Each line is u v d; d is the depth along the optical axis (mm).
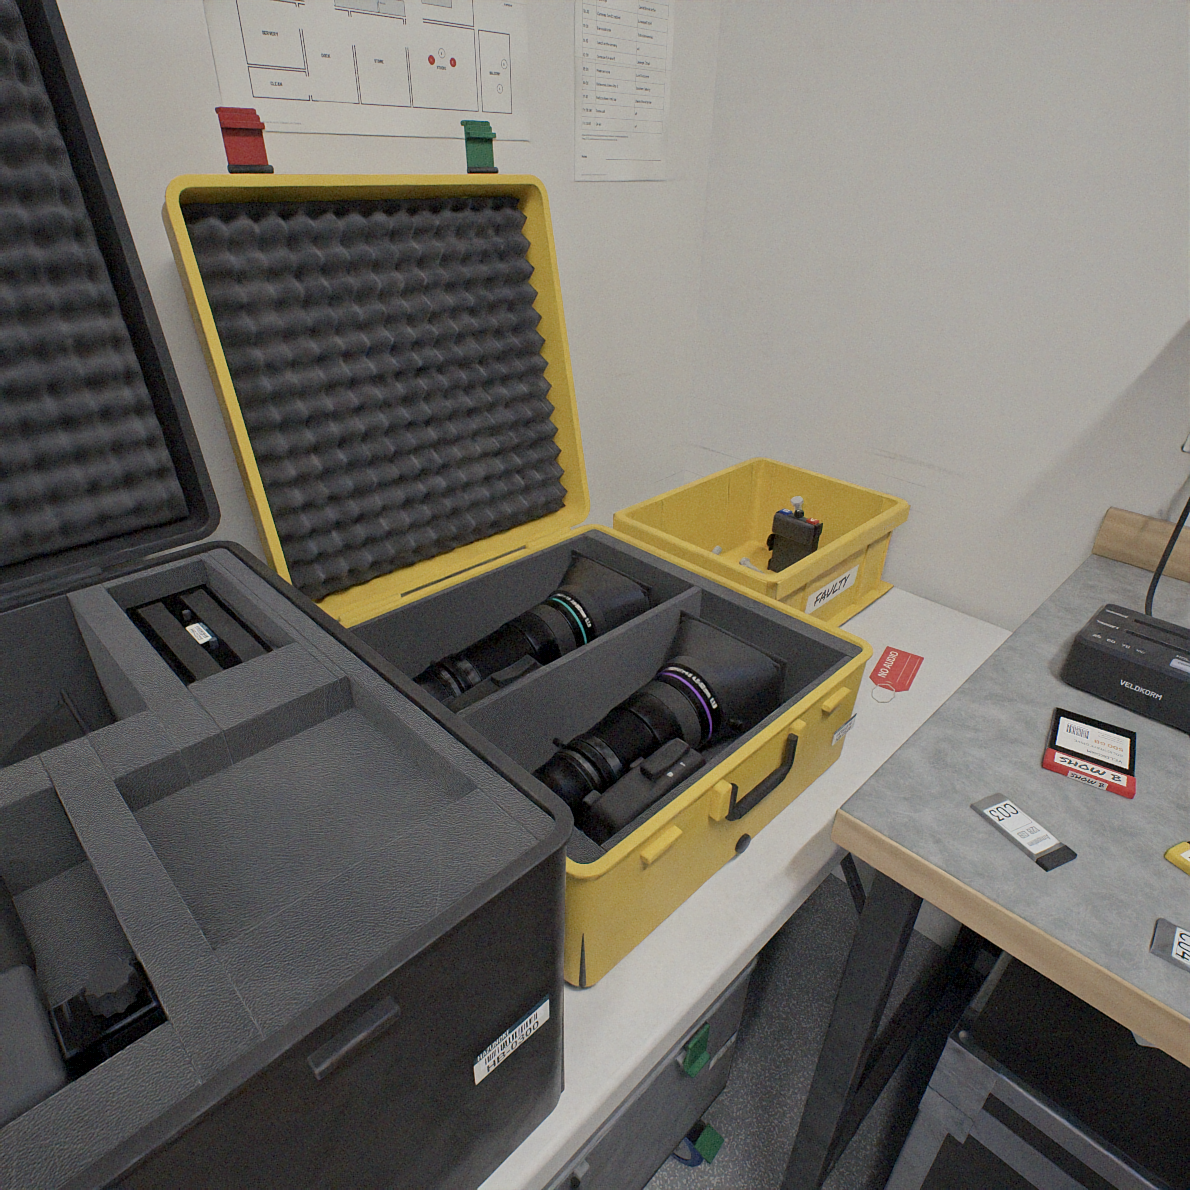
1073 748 702
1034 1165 726
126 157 747
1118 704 769
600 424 1368
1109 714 760
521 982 457
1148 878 584
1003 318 1072
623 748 767
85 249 670
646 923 686
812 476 1308
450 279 934
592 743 763
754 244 1309
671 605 928
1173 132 880
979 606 1241
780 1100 1273
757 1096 1278
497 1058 467
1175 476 991
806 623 896
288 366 820
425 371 940
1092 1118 686
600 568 1032
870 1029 781
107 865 410
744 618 931
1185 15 841
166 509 752
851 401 1279
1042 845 605
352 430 871
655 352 1401
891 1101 1274
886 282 1171
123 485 726
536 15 994
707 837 710
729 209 1320
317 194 810
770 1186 1166
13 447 647
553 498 1101
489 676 877
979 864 594
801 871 781
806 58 1143
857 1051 799
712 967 686
